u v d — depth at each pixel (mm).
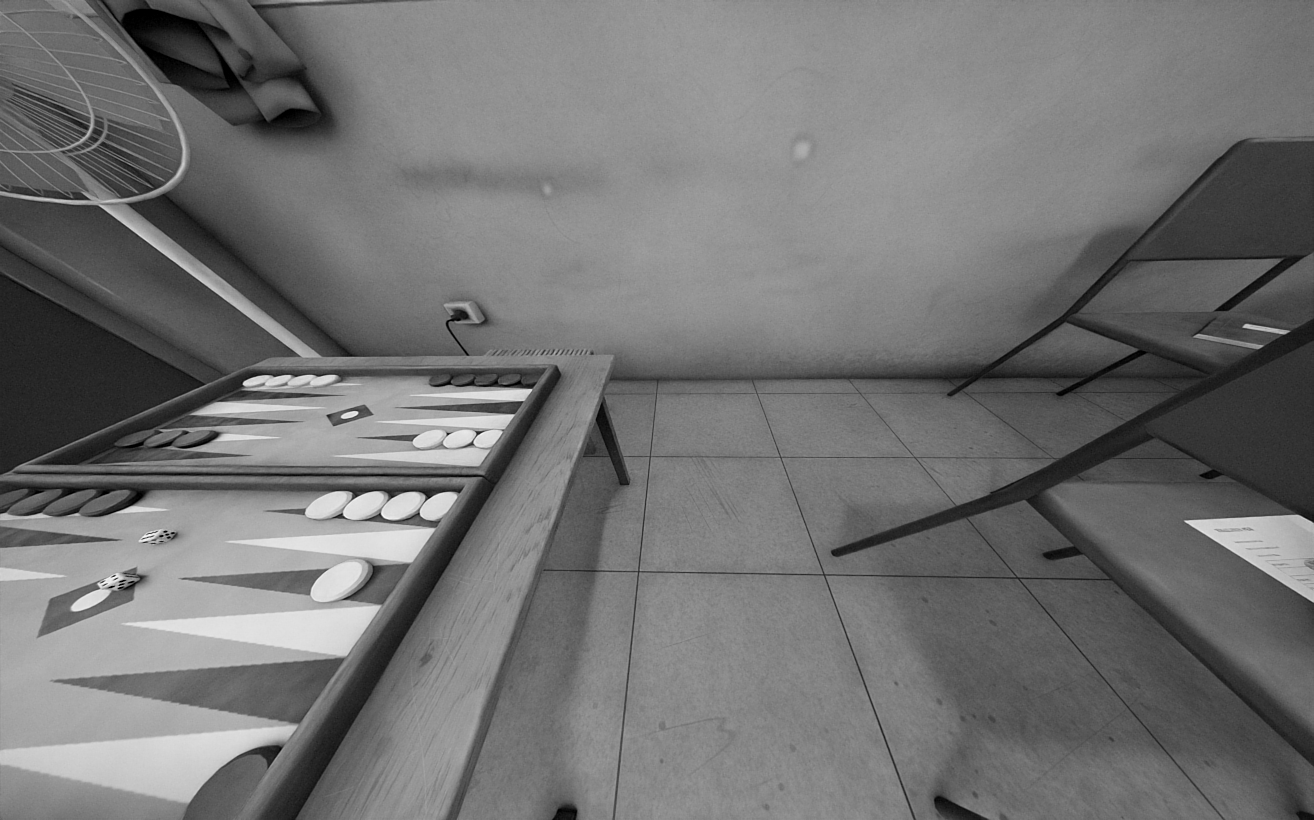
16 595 221
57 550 249
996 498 381
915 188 740
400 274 944
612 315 1050
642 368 1255
